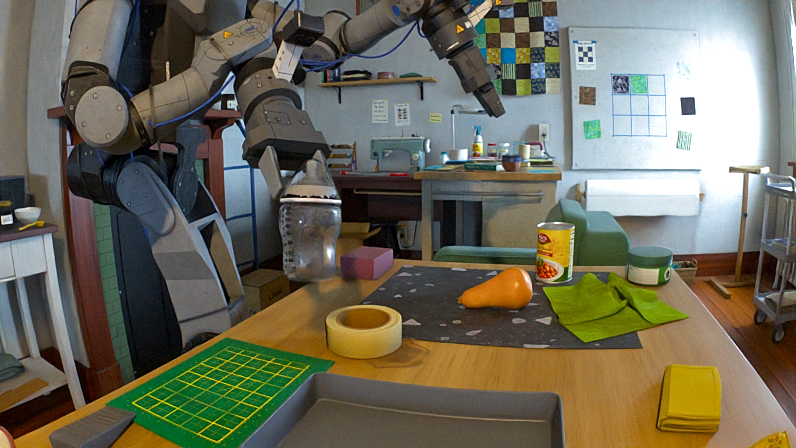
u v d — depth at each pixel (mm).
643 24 2922
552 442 355
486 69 796
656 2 2869
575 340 580
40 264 1226
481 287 731
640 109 2952
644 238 3013
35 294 1512
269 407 441
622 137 3012
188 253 747
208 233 863
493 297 713
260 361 550
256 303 2447
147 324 1817
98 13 528
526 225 1958
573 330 612
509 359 551
